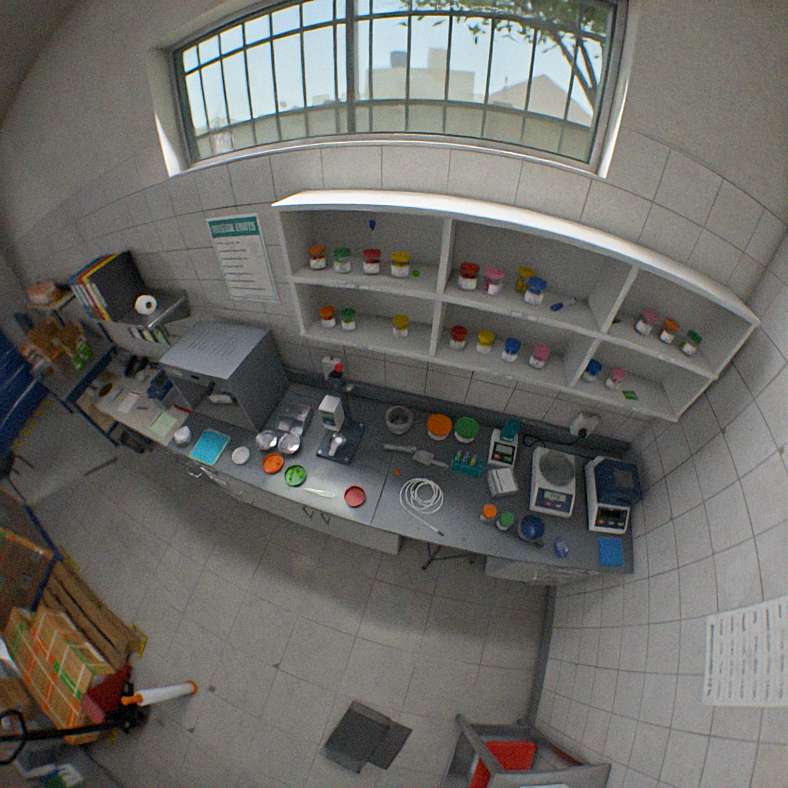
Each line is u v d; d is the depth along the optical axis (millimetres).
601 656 862
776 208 310
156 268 1200
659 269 518
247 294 1209
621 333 722
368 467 1273
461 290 808
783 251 361
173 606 1425
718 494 621
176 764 645
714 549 562
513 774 461
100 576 1409
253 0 295
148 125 592
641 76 290
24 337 2080
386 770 887
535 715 1030
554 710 920
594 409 1182
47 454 2018
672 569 721
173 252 1098
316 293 1049
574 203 630
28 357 2051
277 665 1300
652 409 848
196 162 834
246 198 846
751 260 468
